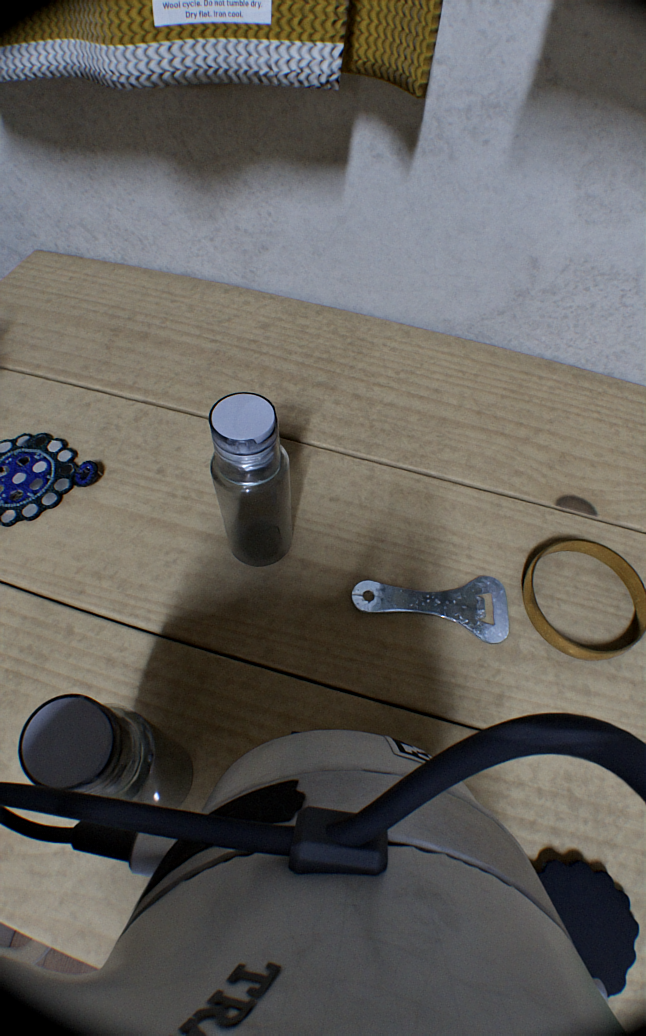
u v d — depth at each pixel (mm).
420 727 236
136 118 313
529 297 353
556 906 192
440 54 248
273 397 341
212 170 334
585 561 291
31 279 395
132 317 375
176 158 332
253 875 61
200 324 376
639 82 231
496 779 226
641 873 206
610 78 234
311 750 123
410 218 330
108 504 287
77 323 368
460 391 358
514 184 295
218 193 347
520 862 78
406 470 320
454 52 245
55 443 304
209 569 271
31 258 412
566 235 311
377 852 60
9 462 294
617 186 278
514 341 385
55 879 189
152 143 326
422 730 235
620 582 285
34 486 286
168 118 310
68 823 201
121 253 409
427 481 313
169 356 355
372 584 271
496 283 352
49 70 215
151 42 192
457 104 267
